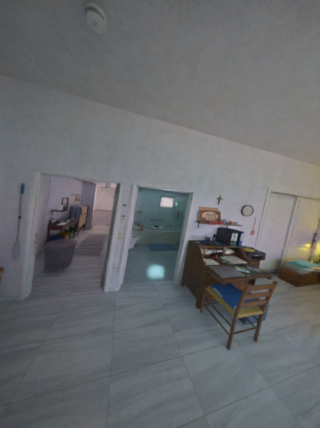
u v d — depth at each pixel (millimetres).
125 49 802
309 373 1014
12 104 1243
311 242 2880
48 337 1089
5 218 1323
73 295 1567
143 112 1515
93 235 4026
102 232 4483
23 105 1266
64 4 625
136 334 1182
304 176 2528
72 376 870
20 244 1382
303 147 1842
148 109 1436
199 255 1654
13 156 1287
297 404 841
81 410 736
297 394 888
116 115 1501
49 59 958
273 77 847
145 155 1642
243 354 1103
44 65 1022
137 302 1555
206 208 1972
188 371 955
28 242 1389
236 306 1210
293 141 1703
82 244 3199
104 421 707
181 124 1676
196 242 1816
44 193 2398
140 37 722
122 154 1565
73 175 1434
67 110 1368
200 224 1984
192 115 1430
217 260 1683
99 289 1711
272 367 1030
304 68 763
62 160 1404
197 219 1960
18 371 869
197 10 579
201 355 1066
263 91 970
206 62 811
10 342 1028
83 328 1190
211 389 872
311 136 1513
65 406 744
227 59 774
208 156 1894
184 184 1836
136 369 938
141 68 922
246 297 1086
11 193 1315
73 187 3723
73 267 2167
